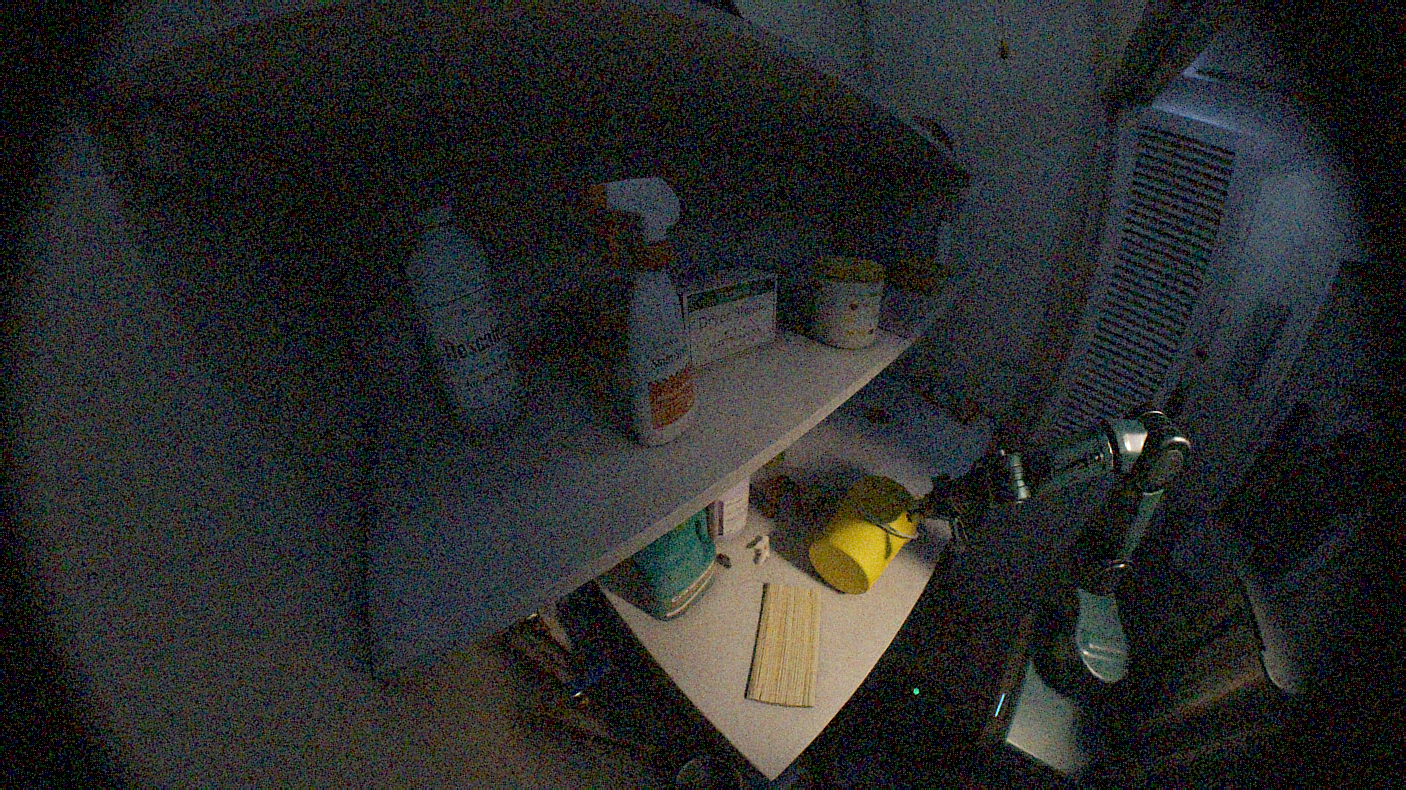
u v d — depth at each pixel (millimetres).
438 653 162
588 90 295
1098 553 279
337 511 200
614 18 151
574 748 384
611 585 671
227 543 70
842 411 1144
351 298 355
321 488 188
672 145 574
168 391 53
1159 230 332
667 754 874
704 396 406
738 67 259
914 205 988
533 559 229
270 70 56
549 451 335
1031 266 745
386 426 385
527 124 381
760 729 409
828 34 680
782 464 959
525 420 383
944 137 681
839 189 994
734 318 461
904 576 618
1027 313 810
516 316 552
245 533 86
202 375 79
